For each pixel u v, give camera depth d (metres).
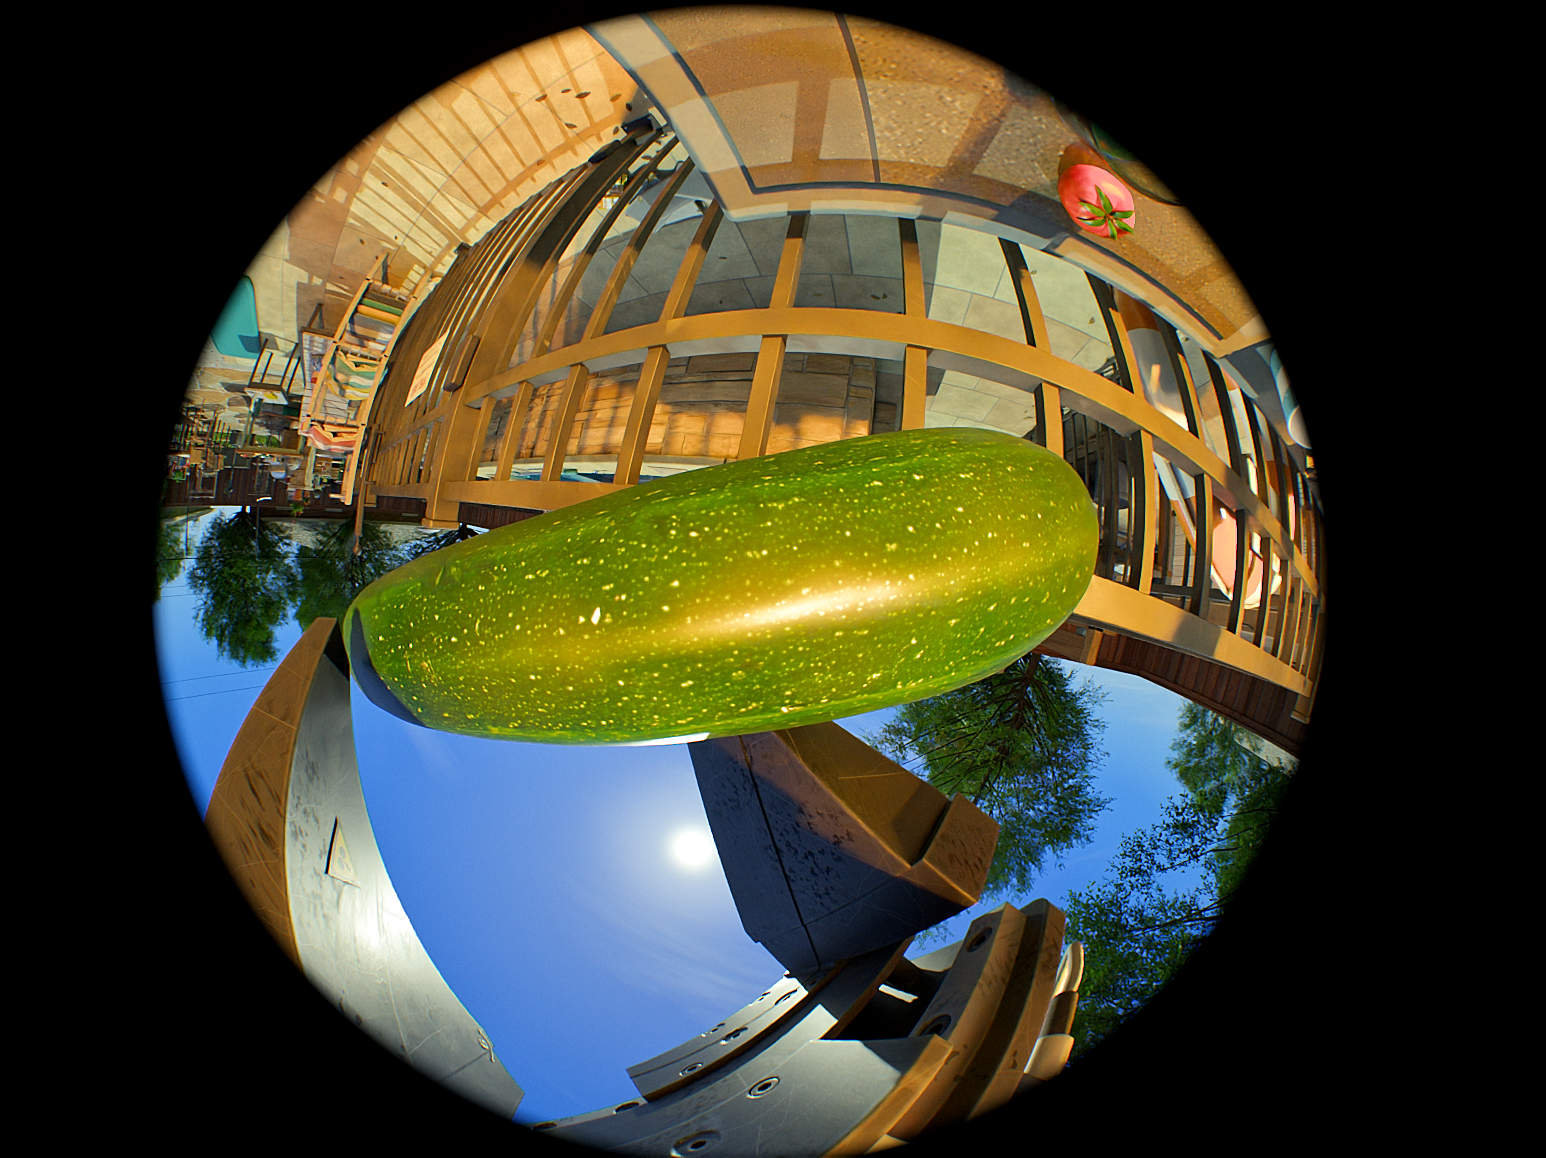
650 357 0.246
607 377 1.630
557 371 0.290
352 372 0.572
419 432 0.500
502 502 0.316
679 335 0.230
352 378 0.620
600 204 0.531
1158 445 0.104
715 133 0.073
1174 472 0.133
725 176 0.119
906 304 0.172
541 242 0.325
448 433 0.367
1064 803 3.270
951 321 0.975
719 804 0.069
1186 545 0.349
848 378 1.193
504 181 0.317
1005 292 0.653
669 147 0.239
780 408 1.307
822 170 0.100
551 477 0.295
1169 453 0.099
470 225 0.467
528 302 0.327
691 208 0.628
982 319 0.868
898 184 0.094
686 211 0.644
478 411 0.402
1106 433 0.793
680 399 1.458
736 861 0.064
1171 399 0.100
